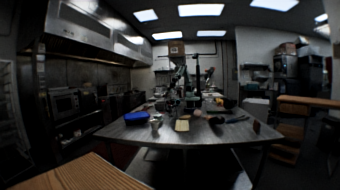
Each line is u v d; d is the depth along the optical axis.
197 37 4.978
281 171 1.072
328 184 0.533
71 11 1.278
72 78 2.591
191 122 1.096
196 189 0.922
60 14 1.113
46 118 1.327
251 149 1.741
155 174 1.159
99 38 2.032
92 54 3.273
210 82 5.553
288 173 0.992
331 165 0.724
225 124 0.979
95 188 0.418
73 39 1.423
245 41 3.435
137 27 3.695
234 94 5.429
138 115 1.152
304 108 0.995
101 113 2.760
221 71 5.392
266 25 3.050
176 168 1.251
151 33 4.368
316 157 1.008
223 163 1.241
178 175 1.134
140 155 1.524
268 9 2.150
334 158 0.788
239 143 0.667
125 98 3.926
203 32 4.337
